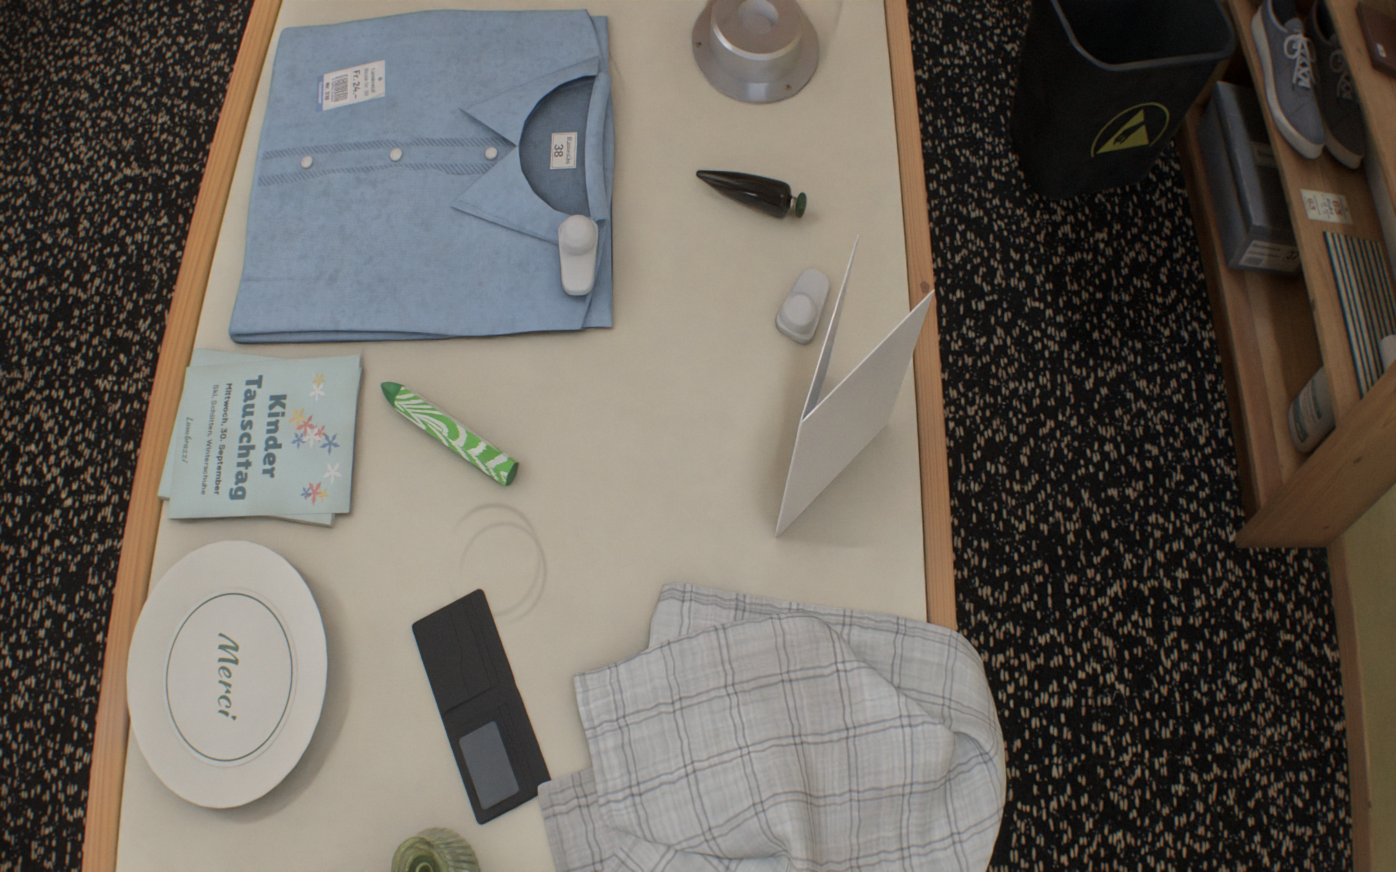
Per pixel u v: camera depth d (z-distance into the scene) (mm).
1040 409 1793
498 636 707
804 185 847
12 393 1761
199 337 787
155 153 1963
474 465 753
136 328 1815
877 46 904
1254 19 1645
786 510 707
